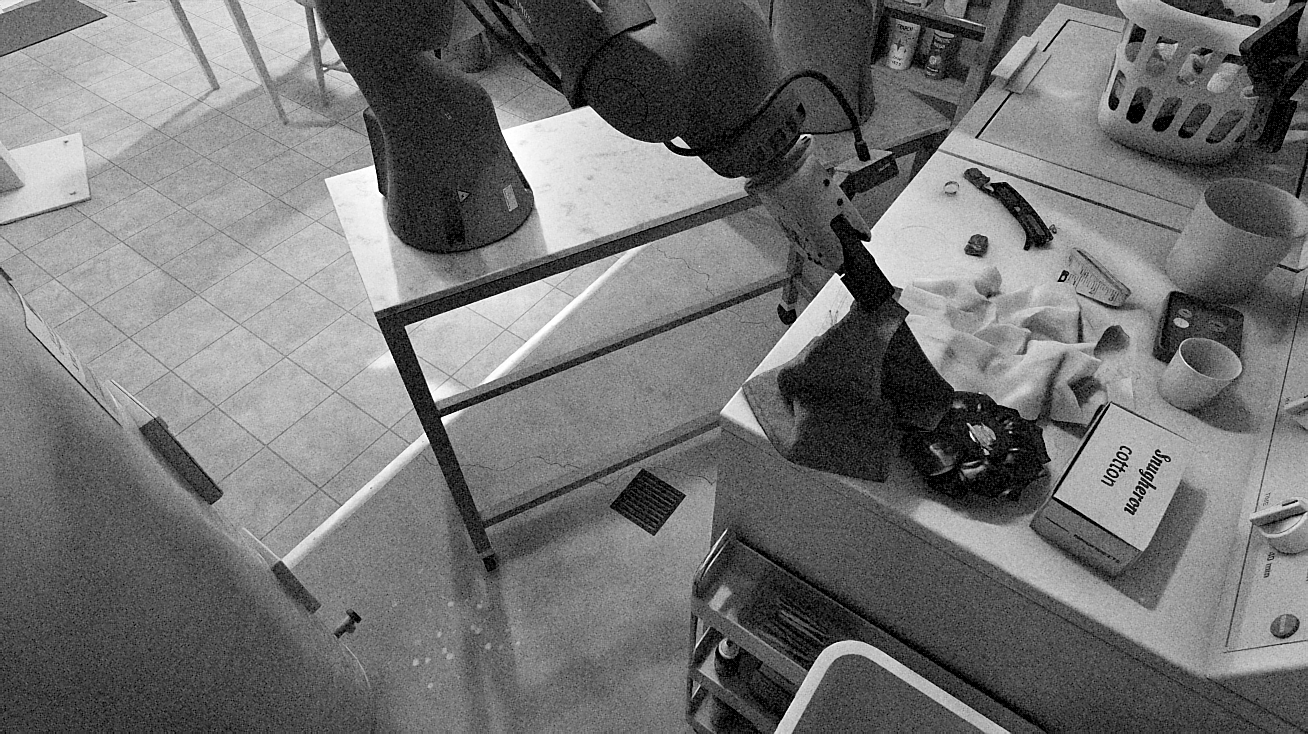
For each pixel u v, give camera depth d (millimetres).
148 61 3365
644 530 1802
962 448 796
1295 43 570
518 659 1602
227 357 2182
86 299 2348
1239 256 937
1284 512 695
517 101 3111
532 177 1293
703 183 1278
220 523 1055
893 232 1103
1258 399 893
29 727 784
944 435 813
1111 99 1330
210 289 2374
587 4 536
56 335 802
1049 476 825
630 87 557
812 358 802
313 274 2416
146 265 2452
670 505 1847
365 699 1489
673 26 543
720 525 1077
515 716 1527
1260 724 676
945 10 1778
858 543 886
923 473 797
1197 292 1001
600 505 1848
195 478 1017
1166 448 777
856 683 801
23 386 695
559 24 551
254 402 2071
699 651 1263
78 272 2432
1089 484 749
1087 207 1138
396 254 1162
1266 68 561
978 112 1318
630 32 535
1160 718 756
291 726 1191
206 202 2673
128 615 833
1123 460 768
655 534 1795
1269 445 827
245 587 1064
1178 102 1148
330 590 1708
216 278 2408
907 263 1058
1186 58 1181
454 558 1758
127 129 2995
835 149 1342
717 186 1272
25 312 739
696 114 582
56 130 2994
